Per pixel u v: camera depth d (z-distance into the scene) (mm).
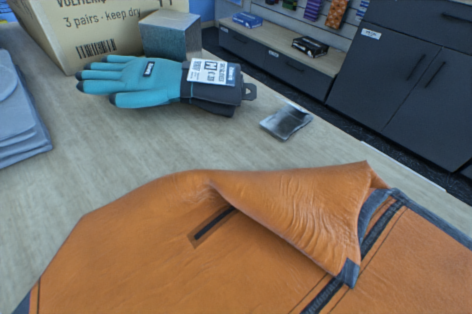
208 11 2790
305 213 270
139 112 427
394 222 300
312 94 1846
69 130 381
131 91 383
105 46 508
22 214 278
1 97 330
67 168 329
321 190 289
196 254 254
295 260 258
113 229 265
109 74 395
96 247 252
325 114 1803
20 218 275
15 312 208
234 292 232
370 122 1605
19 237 260
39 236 262
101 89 382
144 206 279
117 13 489
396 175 367
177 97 434
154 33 474
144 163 345
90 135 377
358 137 1641
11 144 314
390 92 1426
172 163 349
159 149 367
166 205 282
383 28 1303
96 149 357
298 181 286
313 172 298
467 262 271
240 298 229
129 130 392
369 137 1650
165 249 256
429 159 1438
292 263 256
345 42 1882
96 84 379
